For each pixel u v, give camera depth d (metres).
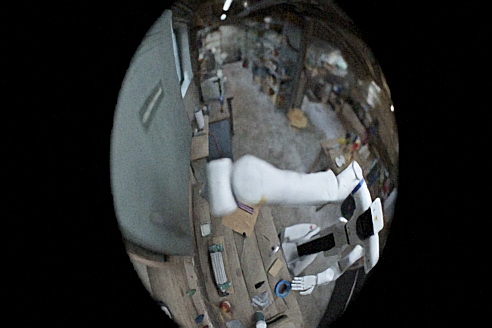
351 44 1.518
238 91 3.555
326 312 0.599
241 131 2.554
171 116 0.280
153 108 0.167
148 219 0.115
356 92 4.029
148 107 0.144
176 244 0.191
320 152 1.477
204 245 0.676
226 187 0.243
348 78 4.316
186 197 0.336
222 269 0.535
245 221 0.802
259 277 0.599
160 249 0.132
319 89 4.740
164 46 0.160
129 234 0.052
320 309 0.752
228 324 0.357
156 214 0.146
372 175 1.348
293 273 0.962
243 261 0.654
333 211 1.699
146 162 0.140
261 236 0.754
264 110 3.035
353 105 4.298
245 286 0.558
